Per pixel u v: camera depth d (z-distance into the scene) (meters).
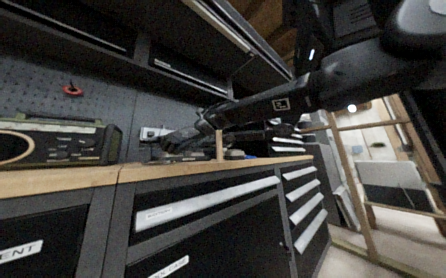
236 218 0.406
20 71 0.501
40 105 0.513
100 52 0.541
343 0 0.211
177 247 0.281
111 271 0.210
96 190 0.221
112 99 0.673
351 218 1.092
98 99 0.636
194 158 0.523
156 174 0.277
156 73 0.686
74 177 0.201
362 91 0.114
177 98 0.930
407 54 0.090
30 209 0.177
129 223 0.239
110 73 0.677
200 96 0.968
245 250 0.398
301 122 1.590
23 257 0.166
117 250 0.220
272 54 1.055
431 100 0.238
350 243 0.902
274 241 0.499
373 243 0.778
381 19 0.131
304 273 0.582
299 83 0.144
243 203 0.440
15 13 0.410
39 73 0.531
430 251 0.843
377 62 0.101
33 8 0.439
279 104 0.170
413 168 1.013
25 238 0.170
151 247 0.251
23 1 0.427
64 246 0.188
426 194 0.956
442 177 0.242
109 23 0.584
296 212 0.660
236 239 0.386
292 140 0.928
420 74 0.095
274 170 0.626
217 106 0.286
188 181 0.332
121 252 0.223
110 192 0.232
